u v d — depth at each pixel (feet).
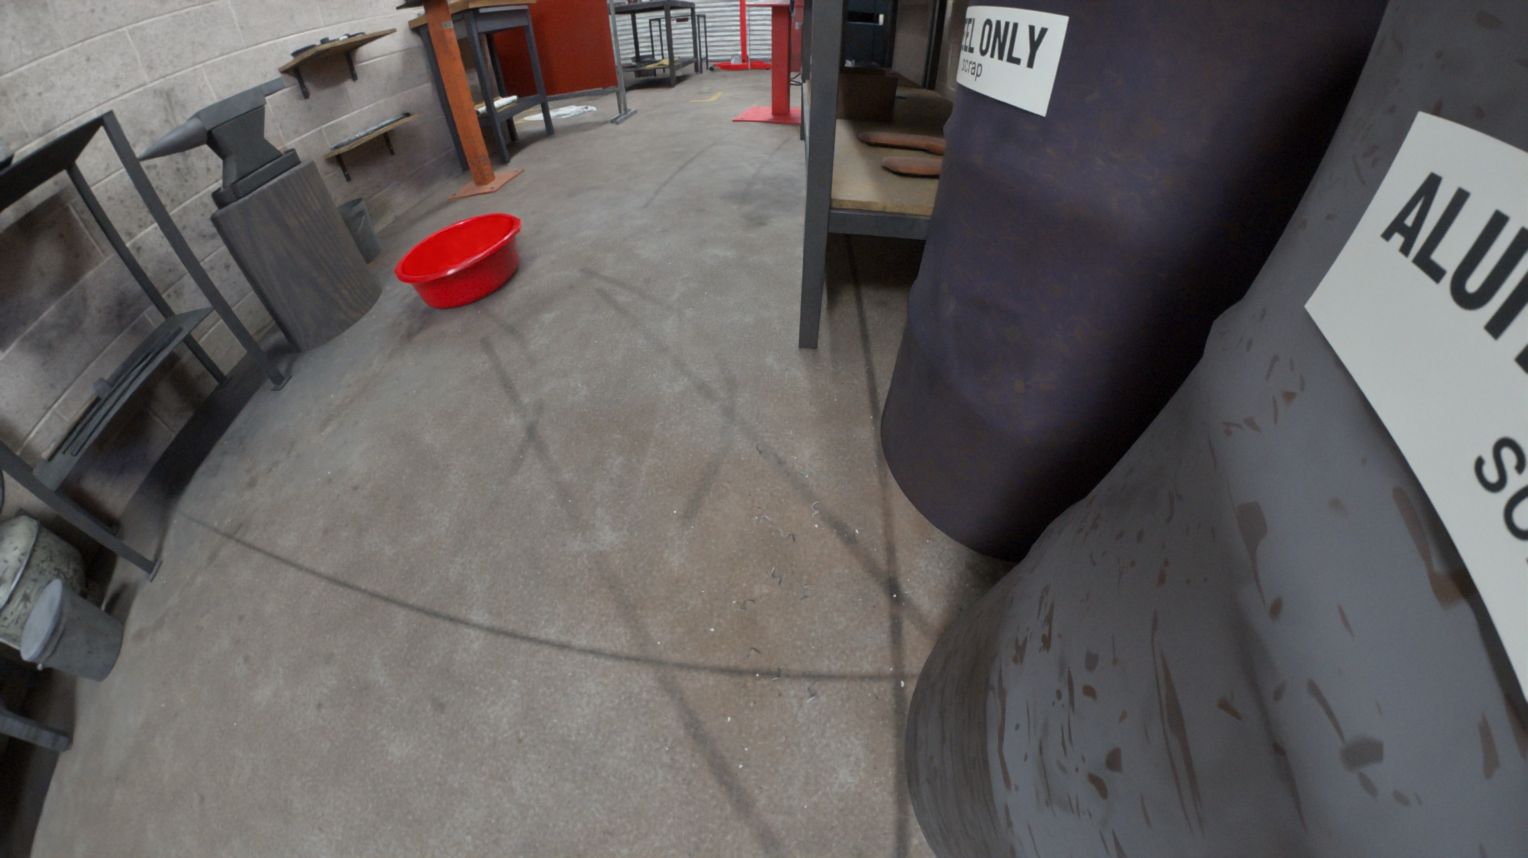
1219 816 0.257
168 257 2.238
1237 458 0.385
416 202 5.970
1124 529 0.643
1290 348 0.333
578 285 3.655
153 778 0.781
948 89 5.485
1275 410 0.345
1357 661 0.169
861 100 3.590
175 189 2.131
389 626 1.697
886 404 2.434
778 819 1.283
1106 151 0.791
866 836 1.223
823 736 1.494
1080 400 1.220
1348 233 0.241
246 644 1.470
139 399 2.098
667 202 4.853
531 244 4.306
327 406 2.743
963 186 1.280
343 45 3.216
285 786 1.063
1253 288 0.492
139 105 1.440
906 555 2.012
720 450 2.449
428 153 5.965
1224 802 0.258
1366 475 0.203
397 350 3.175
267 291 2.753
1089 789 0.490
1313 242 0.308
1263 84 0.454
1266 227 0.629
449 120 6.028
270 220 2.436
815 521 2.151
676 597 1.898
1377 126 0.178
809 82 5.690
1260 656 0.278
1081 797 0.502
